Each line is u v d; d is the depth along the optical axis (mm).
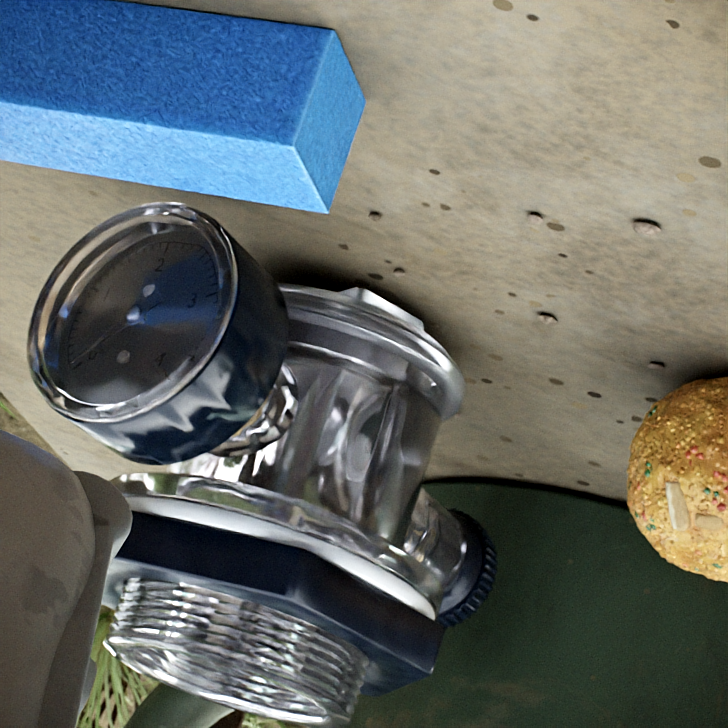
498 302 439
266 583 407
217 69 349
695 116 338
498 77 346
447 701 529
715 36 313
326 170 356
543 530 540
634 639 526
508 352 465
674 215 374
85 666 79
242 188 361
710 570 428
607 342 442
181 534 416
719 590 537
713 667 531
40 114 357
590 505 540
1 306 549
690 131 343
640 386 460
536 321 443
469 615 513
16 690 75
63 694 77
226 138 343
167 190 436
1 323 563
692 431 420
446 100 359
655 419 432
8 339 576
